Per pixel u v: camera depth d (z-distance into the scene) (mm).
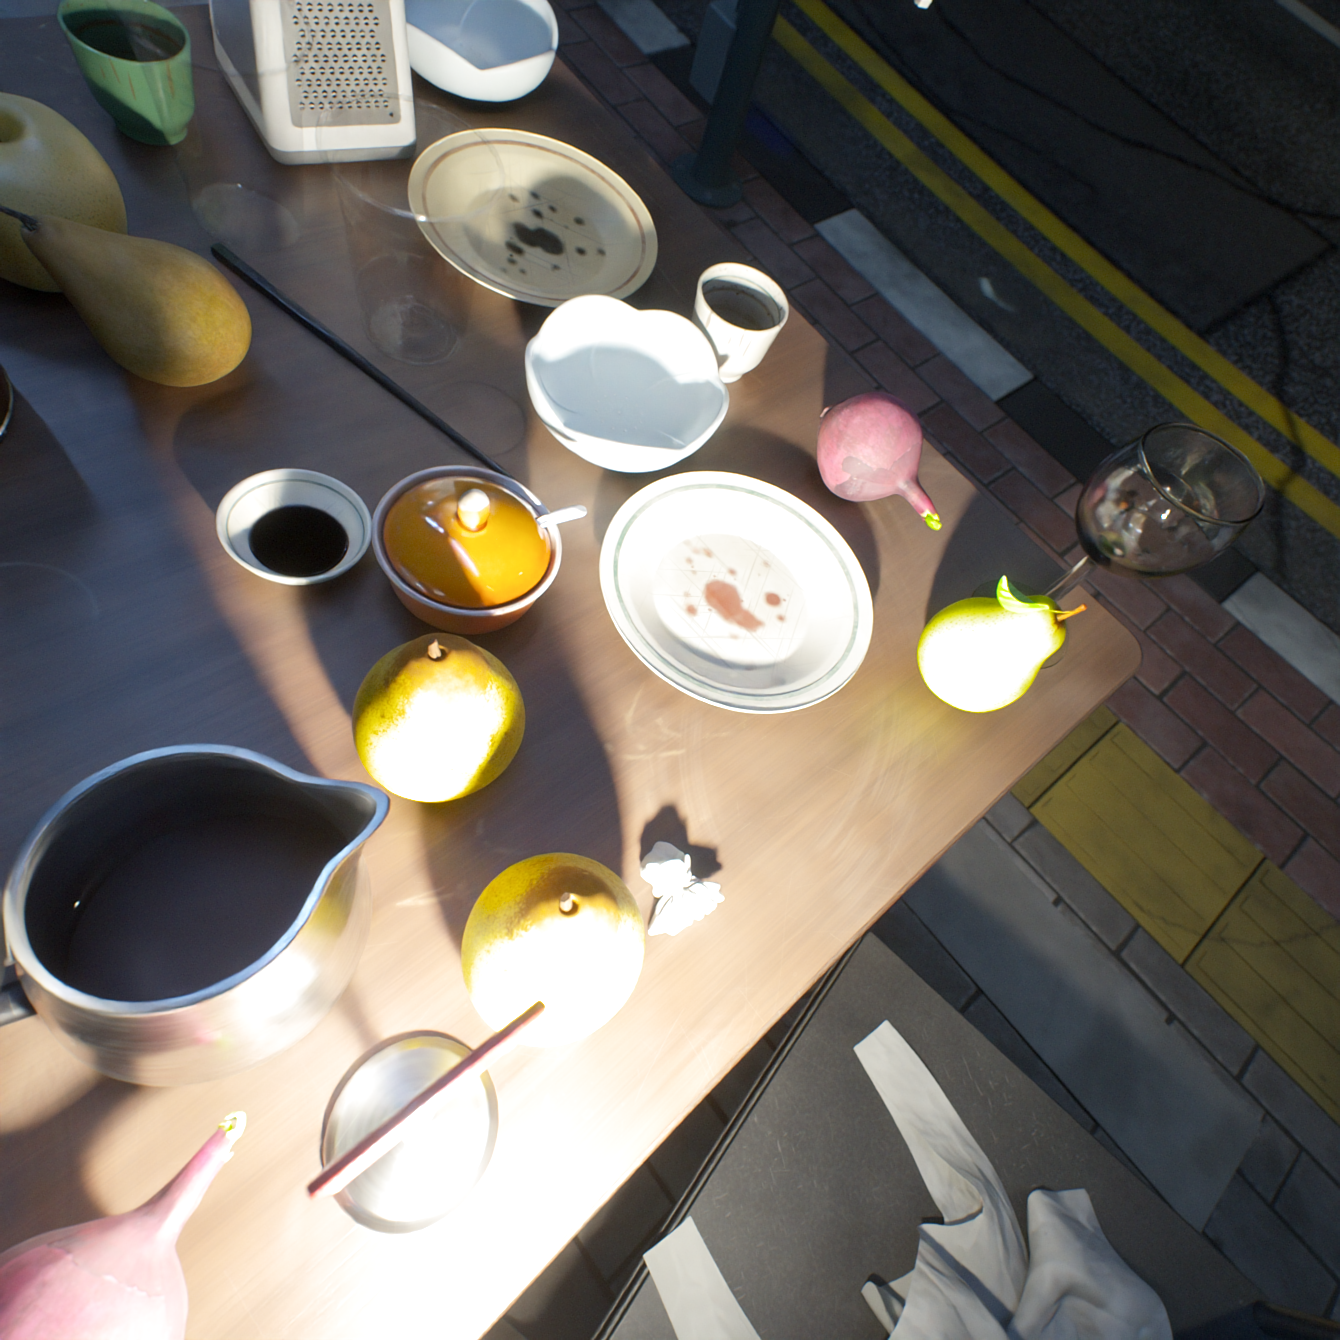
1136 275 2333
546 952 340
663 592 550
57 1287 290
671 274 704
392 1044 397
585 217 701
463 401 586
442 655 380
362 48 607
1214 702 1695
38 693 432
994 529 660
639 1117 409
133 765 323
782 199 2124
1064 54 2797
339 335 585
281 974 317
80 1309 287
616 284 656
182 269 489
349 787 337
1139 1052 1317
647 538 557
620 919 361
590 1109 405
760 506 590
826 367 700
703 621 547
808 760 523
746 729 522
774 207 2101
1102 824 1499
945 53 2624
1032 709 586
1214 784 1597
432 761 395
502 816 458
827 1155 689
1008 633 510
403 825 443
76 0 581
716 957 452
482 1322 363
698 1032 433
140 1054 313
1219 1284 724
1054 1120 749
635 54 2232
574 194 703
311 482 505
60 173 491
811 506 624
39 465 488
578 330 608
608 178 707
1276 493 2039
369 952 412
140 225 583
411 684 377
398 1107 377
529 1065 407
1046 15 2885
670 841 475
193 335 492
